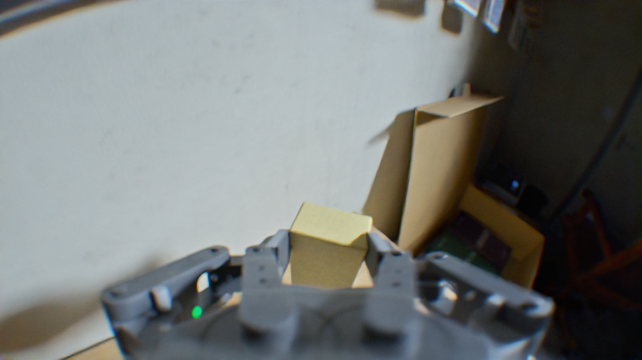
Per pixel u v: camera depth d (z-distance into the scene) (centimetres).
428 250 60.2
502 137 163.0
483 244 60.6
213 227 20.7
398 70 26.8
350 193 35.2
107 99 9.3
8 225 6.0
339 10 16.9
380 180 40.1
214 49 12.7
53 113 7.0
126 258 14.9
